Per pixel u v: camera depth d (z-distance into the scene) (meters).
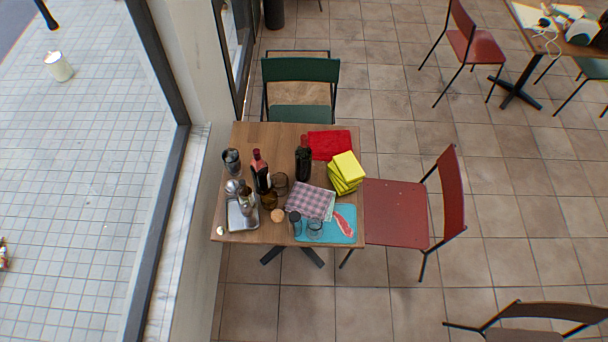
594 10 3.848
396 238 1.812
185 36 1.436
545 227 2.343
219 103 2.065
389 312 2.047
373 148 2.676
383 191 1.958
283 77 2.118
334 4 3.677
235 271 2.165
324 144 1.736
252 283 2.129
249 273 2.160
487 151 2.681
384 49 3.294
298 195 1.571
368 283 2.138
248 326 1.995
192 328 1.633
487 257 2.229
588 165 2.628
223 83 2.144
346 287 2.123
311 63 2.047
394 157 2.636
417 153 2.659
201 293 1.784
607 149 2.719
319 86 3.009
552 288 2.117
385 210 1.896
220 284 2.120
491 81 3.088
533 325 1.998
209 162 1.892
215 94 1.966
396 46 3.323
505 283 2.137
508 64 3.235
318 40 3.347
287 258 2.215
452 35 2.717
